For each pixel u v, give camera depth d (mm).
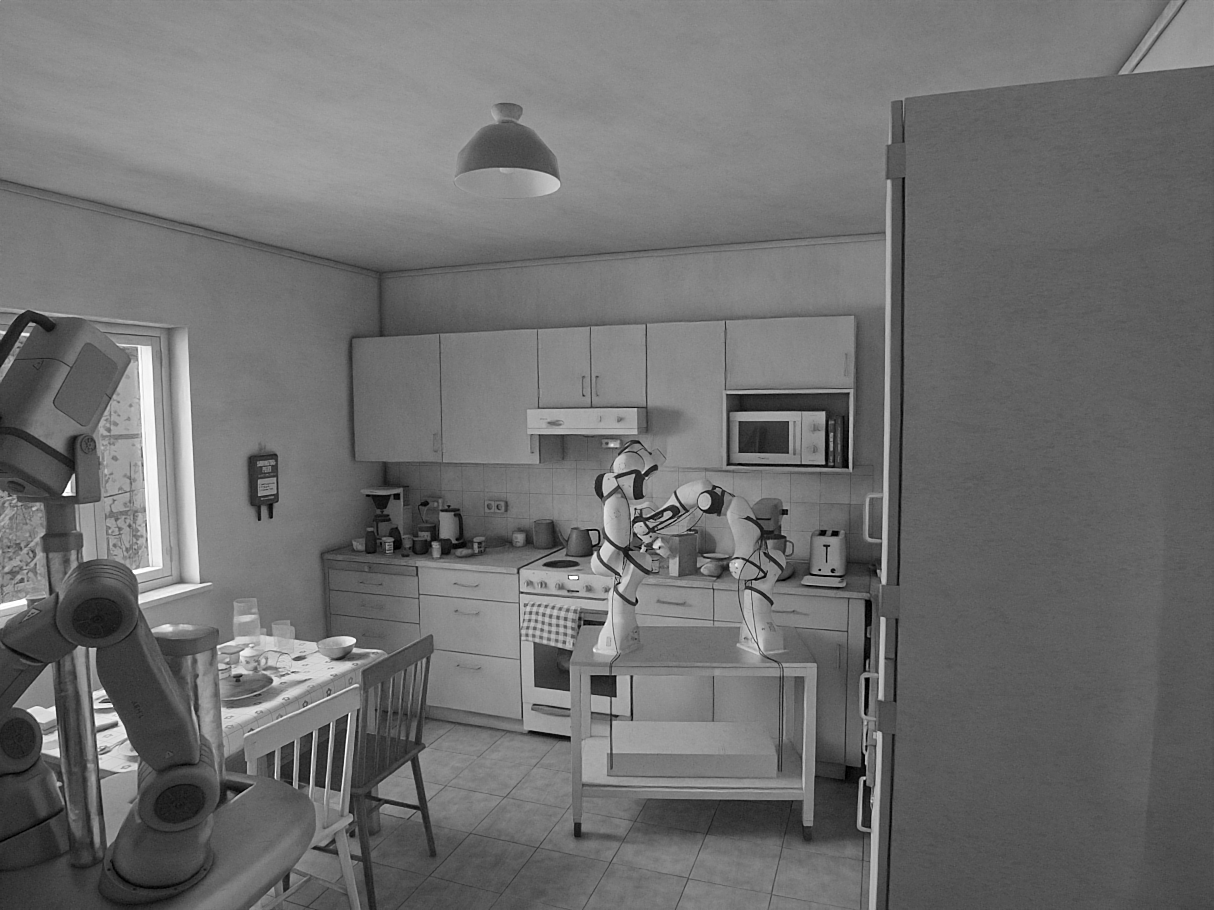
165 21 1542
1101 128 889
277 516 3882
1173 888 916
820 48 1725
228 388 3569
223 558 3554
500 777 3452
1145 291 886
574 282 4231
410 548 4210
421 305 4575
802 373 3529
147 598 3161
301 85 1892
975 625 978
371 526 4621
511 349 4027
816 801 3205
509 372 4040
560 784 3386
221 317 3520
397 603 4065
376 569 4076
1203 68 847
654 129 2253
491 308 4416
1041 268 923
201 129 2172
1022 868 977
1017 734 969
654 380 3773
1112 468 912
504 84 1917
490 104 2046
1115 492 912
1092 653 933
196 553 3416
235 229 3429
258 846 1217
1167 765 911
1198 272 866
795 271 3824
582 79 1893
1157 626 906
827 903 2533
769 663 2862
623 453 3193
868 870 2710
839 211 3244
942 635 993
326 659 2892
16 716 1199
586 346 3882
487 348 4074
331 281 4241
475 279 4439
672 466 3773
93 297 2918
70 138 2199
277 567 3886
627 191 2923
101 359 1128
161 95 1919
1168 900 919
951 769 1000
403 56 1747
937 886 1015
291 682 2648
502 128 1989
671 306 4054
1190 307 871
